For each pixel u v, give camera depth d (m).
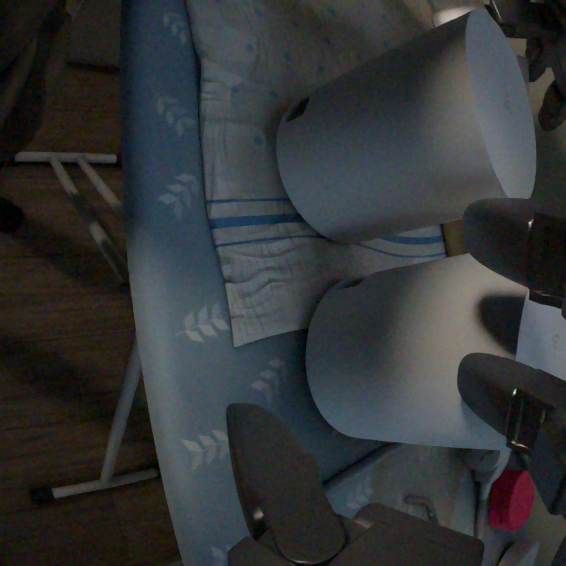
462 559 0.059
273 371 0.256
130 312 1.138
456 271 0.209
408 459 0.313
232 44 0.274
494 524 0.371
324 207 0.261
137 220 0.229
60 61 0.462
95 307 1.083
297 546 0.067
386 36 0.395
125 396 0.775
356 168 0.232
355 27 0.358
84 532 0.935
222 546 0.215
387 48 0.391
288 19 0.312
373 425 0.236
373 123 0.215
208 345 0.234
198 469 0.217
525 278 0.124
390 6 0.410
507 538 0.397
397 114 0.204
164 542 1.057
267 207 0.271
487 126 0.184
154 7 0.245
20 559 0.811
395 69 0.206
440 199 0.218
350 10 0.366
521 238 0.121
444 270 0.217
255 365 0.249
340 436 0.277
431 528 0.069
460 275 0.205
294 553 0.066
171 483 0.218
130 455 1.062
